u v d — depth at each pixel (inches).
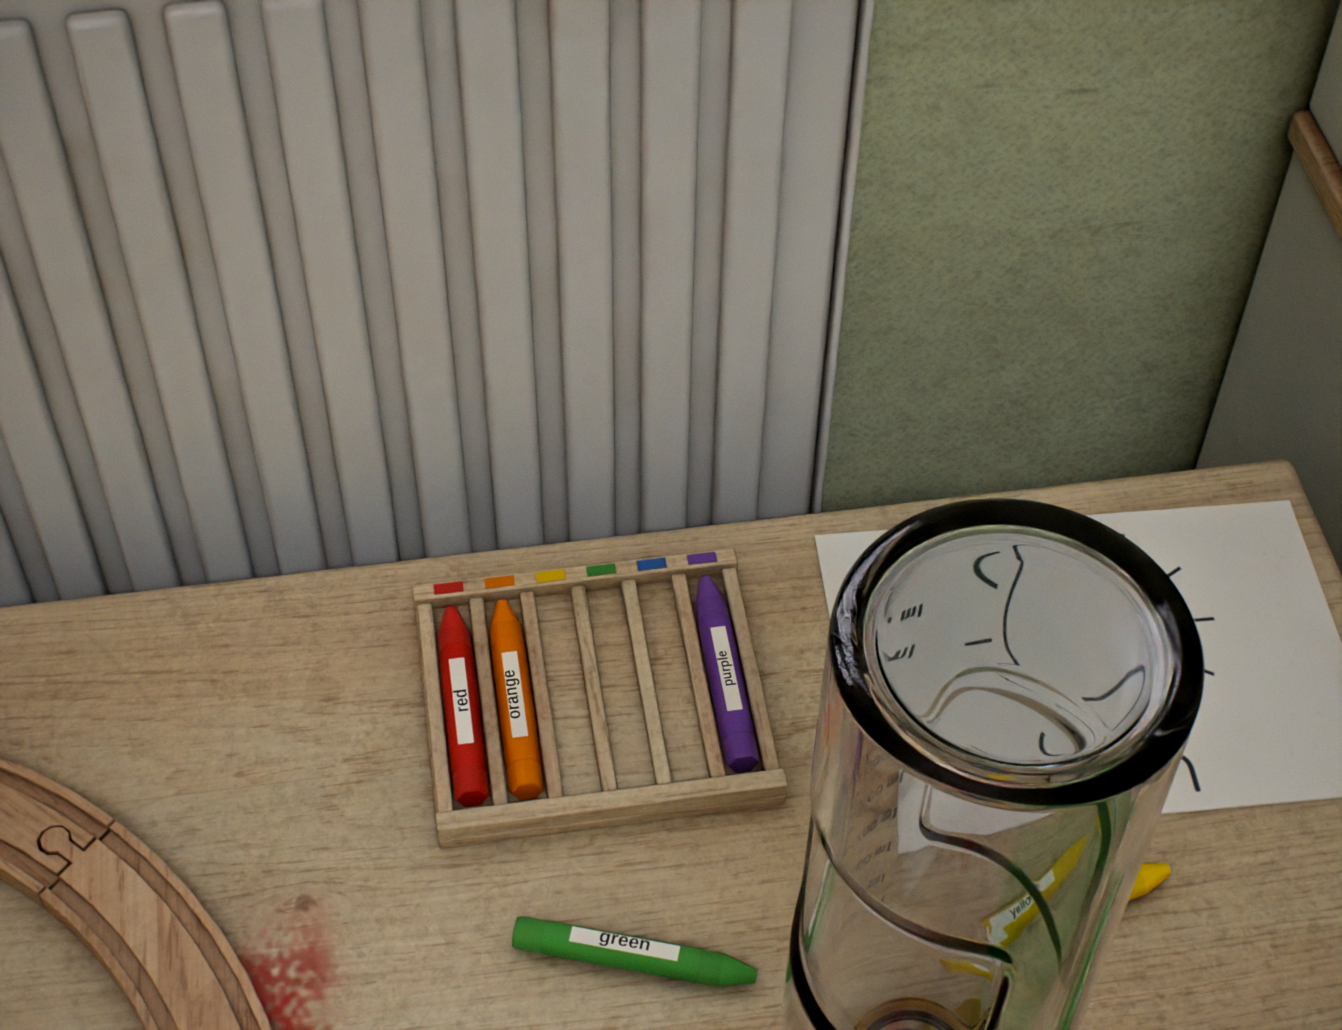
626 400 35.38
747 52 29.76
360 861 30.97
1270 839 31.35
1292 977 29.92
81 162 29.69
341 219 30.99
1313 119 36.55
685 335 34.05
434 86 29.66
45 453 33.82
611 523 37.50
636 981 29.80
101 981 29.69
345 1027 29.30
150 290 31.47
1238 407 41.48
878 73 35.71
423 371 33.74
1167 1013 29.55
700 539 34.84
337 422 34.35
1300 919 30.51
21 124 28.72
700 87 30.42
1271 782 31.93
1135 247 39.99
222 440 34.39
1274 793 31.80
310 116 29.42
